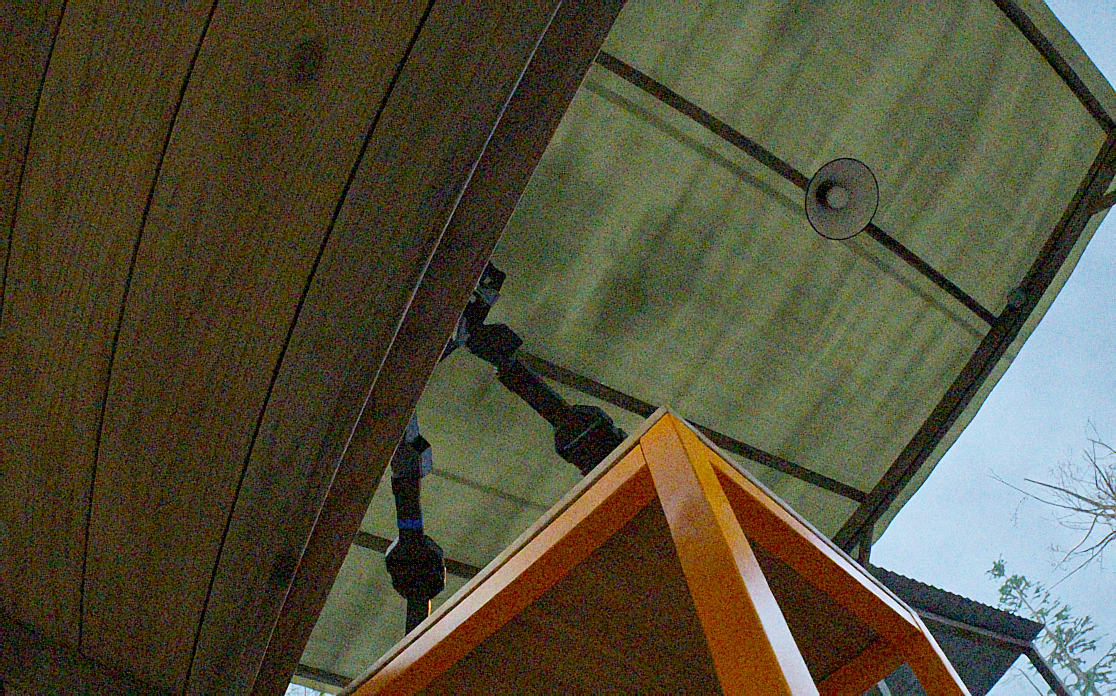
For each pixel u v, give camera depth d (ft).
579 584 1.901
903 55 5.336
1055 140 5.988
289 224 1.491
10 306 1.494
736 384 6.684
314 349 1.627
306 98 1.376
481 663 2.025
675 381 6.570
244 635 2.040
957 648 8.999
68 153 1.355
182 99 1.364
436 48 1.360
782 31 5.148
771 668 0.910
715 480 1.483
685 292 6.094
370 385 1.412
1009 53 5.499
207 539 1.856
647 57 5.178
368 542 6.786
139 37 1.270
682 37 5.114
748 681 0.926
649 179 5.578
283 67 1.342
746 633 0.998
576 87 1.420
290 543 1.577
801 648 2.140
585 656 2.045
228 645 2.060
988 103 5.679
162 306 1.542
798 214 5.972
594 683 2.112
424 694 2.080
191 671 2.117
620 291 6.005
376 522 6.847
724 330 6.352
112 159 1.377
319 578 1.944
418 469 3.200
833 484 7.403
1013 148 5.941
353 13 1.310
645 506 1.664
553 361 6.311
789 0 5.017
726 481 1.649
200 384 1.640
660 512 1.810
